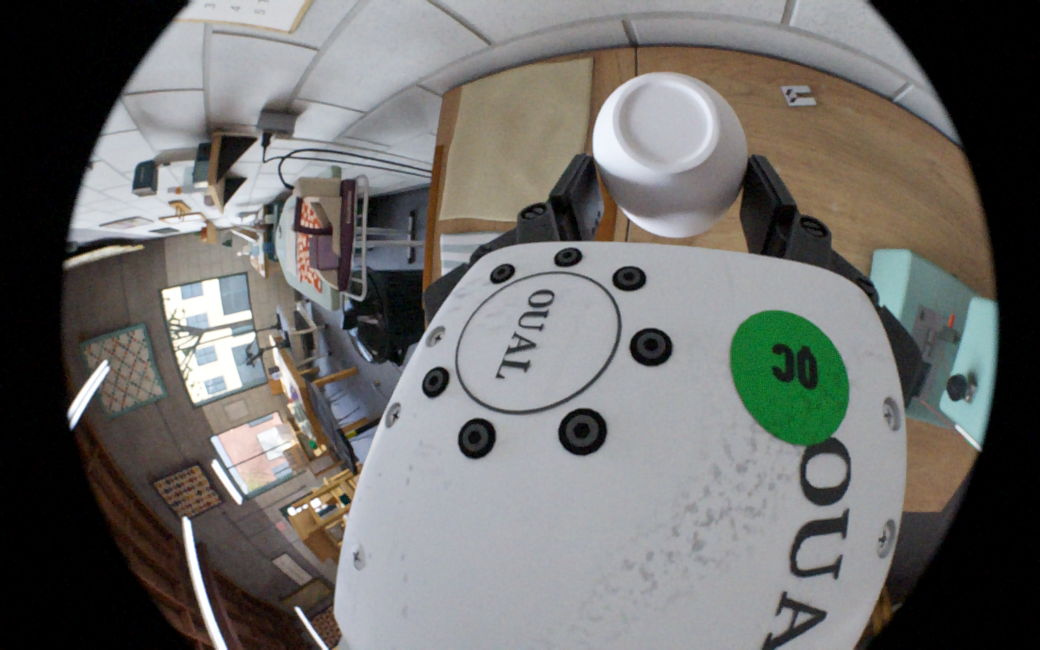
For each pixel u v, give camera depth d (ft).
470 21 0.674
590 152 0.994
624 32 0.670
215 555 5.120
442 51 0.888
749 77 0.538
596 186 0.345
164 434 4.505
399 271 3.994
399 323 3.621
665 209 0.262
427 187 4.879
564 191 0.266
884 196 0.346
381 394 7.439
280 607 8.084
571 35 0.758
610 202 1.008
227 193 1.972
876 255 0.416
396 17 0.567
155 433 3.954
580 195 0.292
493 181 1.256
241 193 2.827
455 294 0.194
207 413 7.309
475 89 1.164
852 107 0.302
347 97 1.173
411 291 3.844
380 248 6.185
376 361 3.749
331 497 9.521
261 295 10.079
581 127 0.969
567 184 0.272
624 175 0.248
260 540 8.947
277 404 11.615
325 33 0.514
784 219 0.165
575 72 0.899
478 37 0.797
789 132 0.539
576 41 0.798
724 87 0.617
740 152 0.186
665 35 0.613
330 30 0.508
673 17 0.494
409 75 1.078
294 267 2.453
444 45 0.838
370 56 0.808
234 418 8.891
